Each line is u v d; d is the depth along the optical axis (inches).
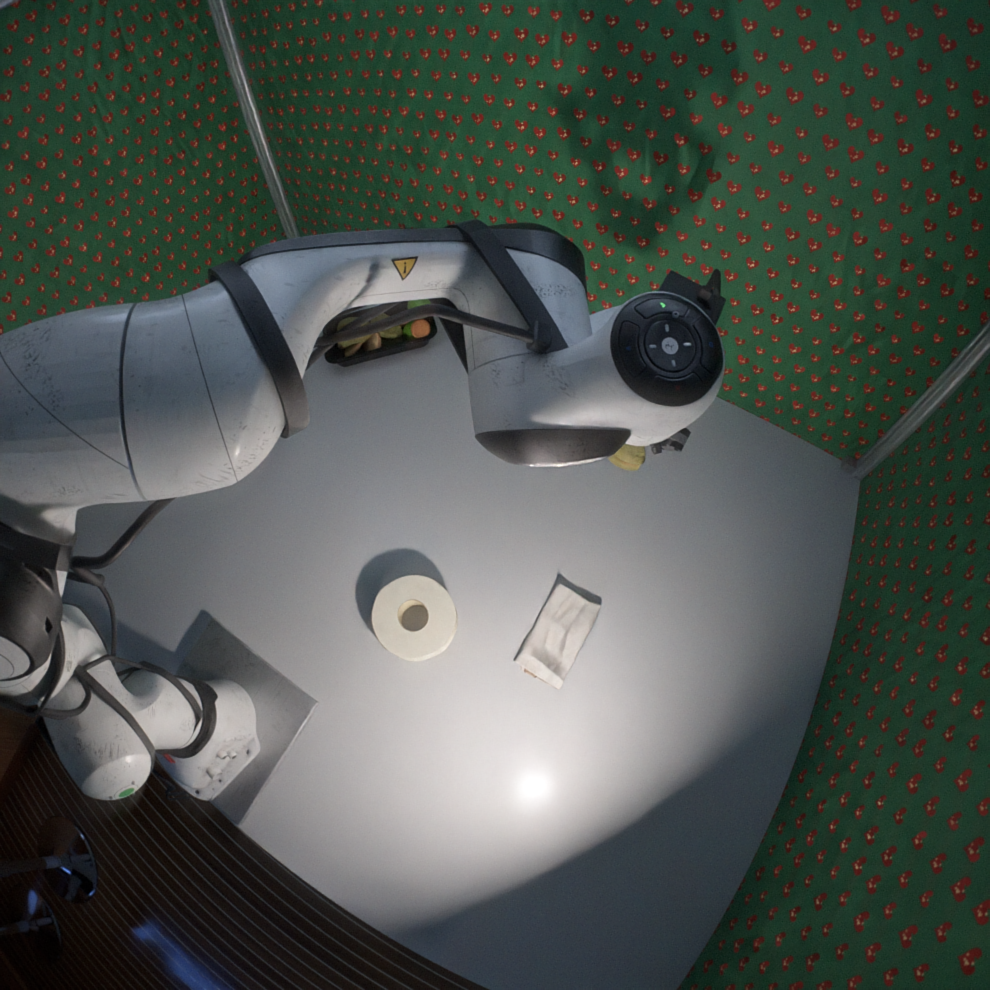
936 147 13.91
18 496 6.65
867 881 12.54
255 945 40.79
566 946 20.50
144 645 30.11
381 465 36.76
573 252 12.34
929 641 17.91
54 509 7.44
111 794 13.21
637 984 18.66
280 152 39.32
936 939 7.02
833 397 31.47
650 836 23.68
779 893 17.54
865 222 20.22
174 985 35.35
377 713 28.13
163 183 32.33
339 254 9.76
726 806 24.07
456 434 37.84
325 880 22.81
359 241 10.06
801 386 32.69
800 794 22.07
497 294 11.99
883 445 30.26
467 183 34.02
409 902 22.25
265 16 25.24
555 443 12.08
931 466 23.76
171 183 33.06
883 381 27.44
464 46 23.66
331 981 38.96
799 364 31.29
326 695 28.69
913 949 7.60
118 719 14.80
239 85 31.75
